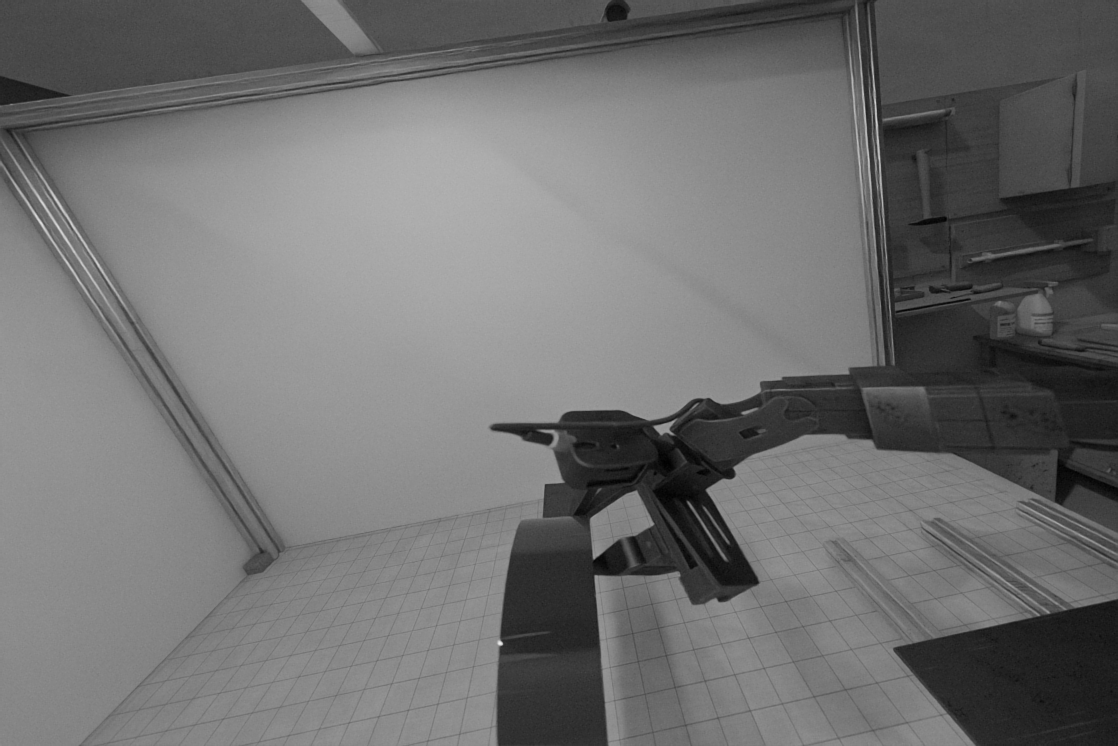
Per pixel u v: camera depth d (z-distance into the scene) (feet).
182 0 3.225
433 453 2.324
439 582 1.927
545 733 0.541
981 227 4.228
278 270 1.986
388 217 1.967
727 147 2.022
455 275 2.069
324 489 2.323
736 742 1.139
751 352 2.336
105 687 1.541
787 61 1.942
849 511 1.950
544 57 1.823
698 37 1.871
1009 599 1.410
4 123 1.650
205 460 2.110
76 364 1.756
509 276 2.095
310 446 2.245
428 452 2.320
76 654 1.493
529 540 0.766
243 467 2.243
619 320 2.212
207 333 2.035
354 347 2.121
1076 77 3.330
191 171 1.839
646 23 1.764
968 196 4.126
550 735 0.541
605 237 2.086
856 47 1.879
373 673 1.523
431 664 1.521
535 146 1.941
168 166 1.826
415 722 1.328
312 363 2.123
